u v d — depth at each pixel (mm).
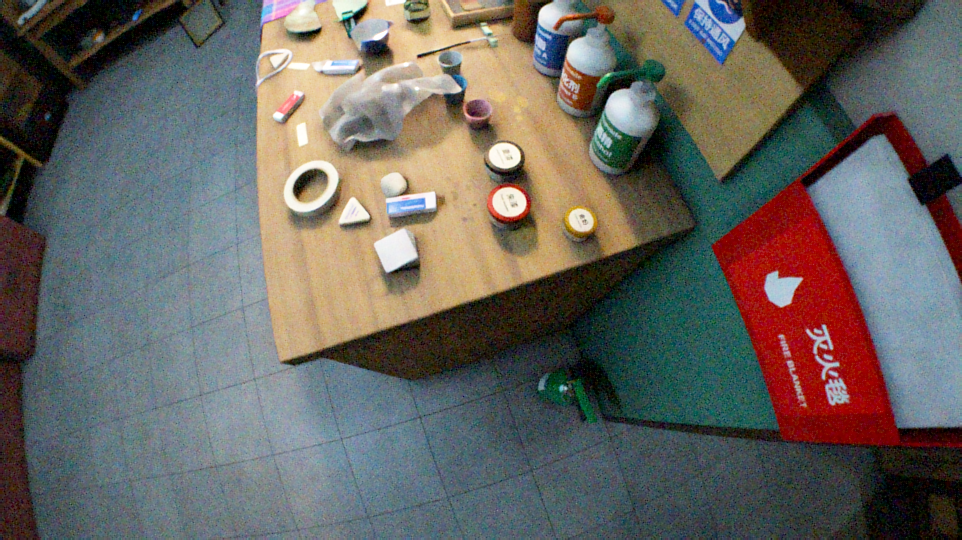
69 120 1783
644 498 1129
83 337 1267
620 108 408
